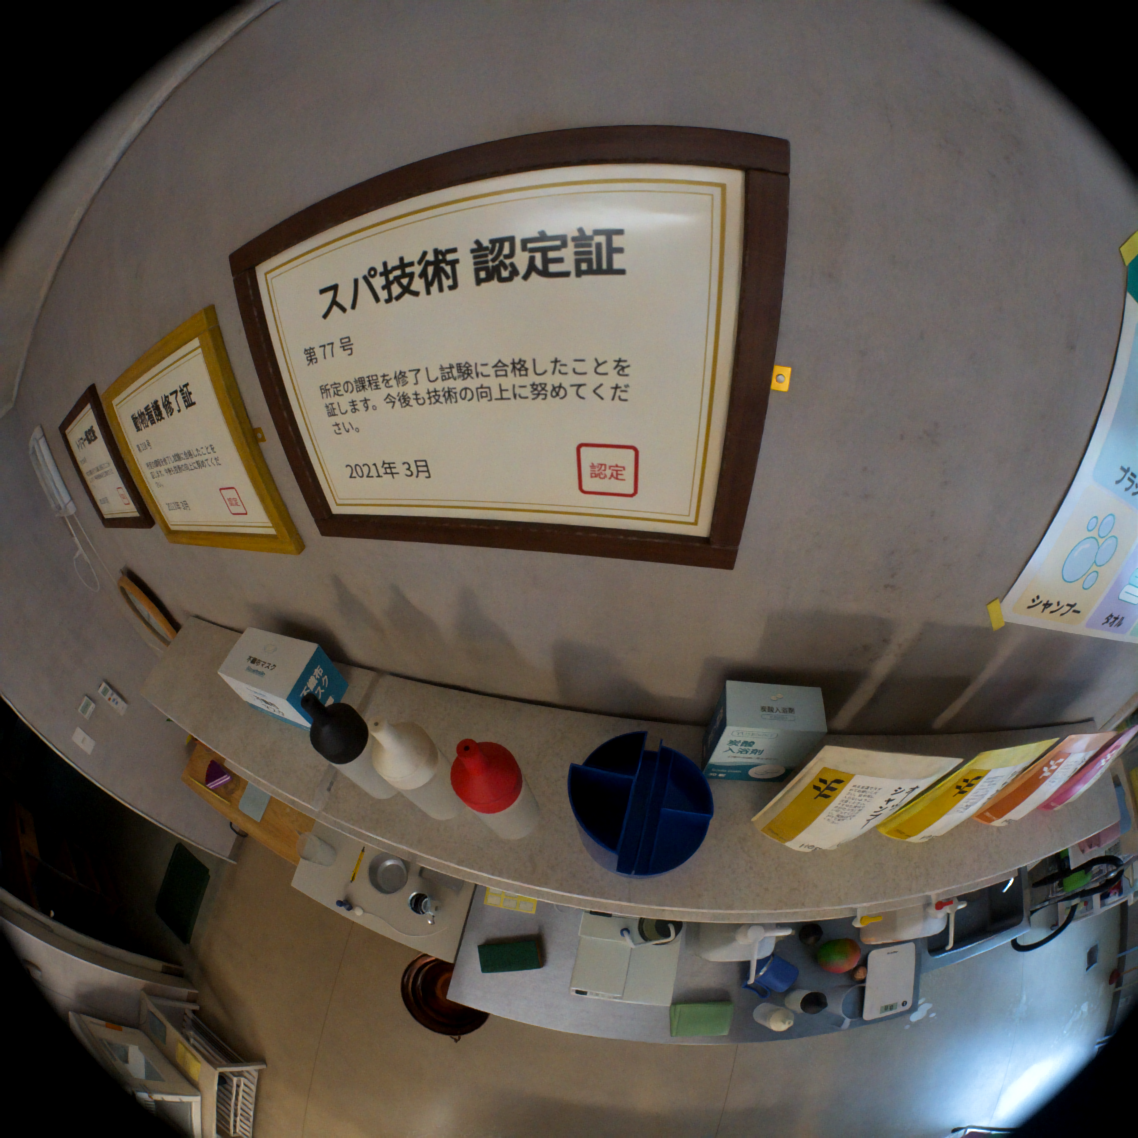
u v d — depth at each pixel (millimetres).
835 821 297
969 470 212
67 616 668
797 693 366
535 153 133
